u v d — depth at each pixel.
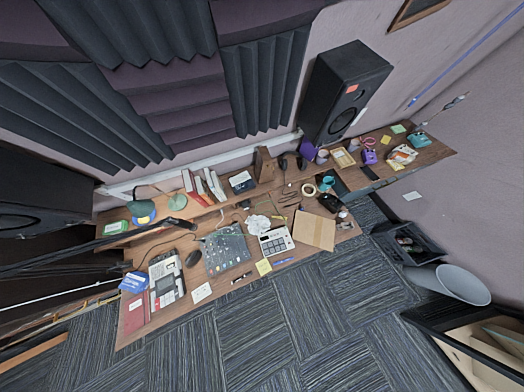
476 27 0.731
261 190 0.855
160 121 0.483
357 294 1.384
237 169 0.937
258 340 1.263
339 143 1.102
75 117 0.412
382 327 1.300
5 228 0.439
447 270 1.317
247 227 0.911
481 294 1.196
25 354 1.177
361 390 1.175
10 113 0.401
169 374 1.212
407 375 1.211
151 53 0.360
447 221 1.260
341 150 1.067
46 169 0.469
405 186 1.408
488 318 1.200
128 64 0.369
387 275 1.447
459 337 1.150
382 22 0.527
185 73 0.395
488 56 0.934
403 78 0.793
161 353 1.255
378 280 1.429
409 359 1.240
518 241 1.060
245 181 0.845
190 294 0.773
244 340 1.264
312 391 1.166
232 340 1.266
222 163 0.826
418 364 1.234
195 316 1.333
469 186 1.102
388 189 1.555
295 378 1.186
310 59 0.517
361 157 1.045
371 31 0.533
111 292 0.947
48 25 0.309
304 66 0.527
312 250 0.851
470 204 1.130
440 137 1.125
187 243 0.877
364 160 1.014
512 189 0.995
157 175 0.701
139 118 0.459
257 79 0.487
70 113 0.405
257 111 0.586
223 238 0.824
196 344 1.264
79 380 1.239
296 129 0.803
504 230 1.076
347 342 1.260
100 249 0.737
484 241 1.158
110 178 0.649
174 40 0.350
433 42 0.689
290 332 1.280
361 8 0.470
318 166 0.919
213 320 1.319
